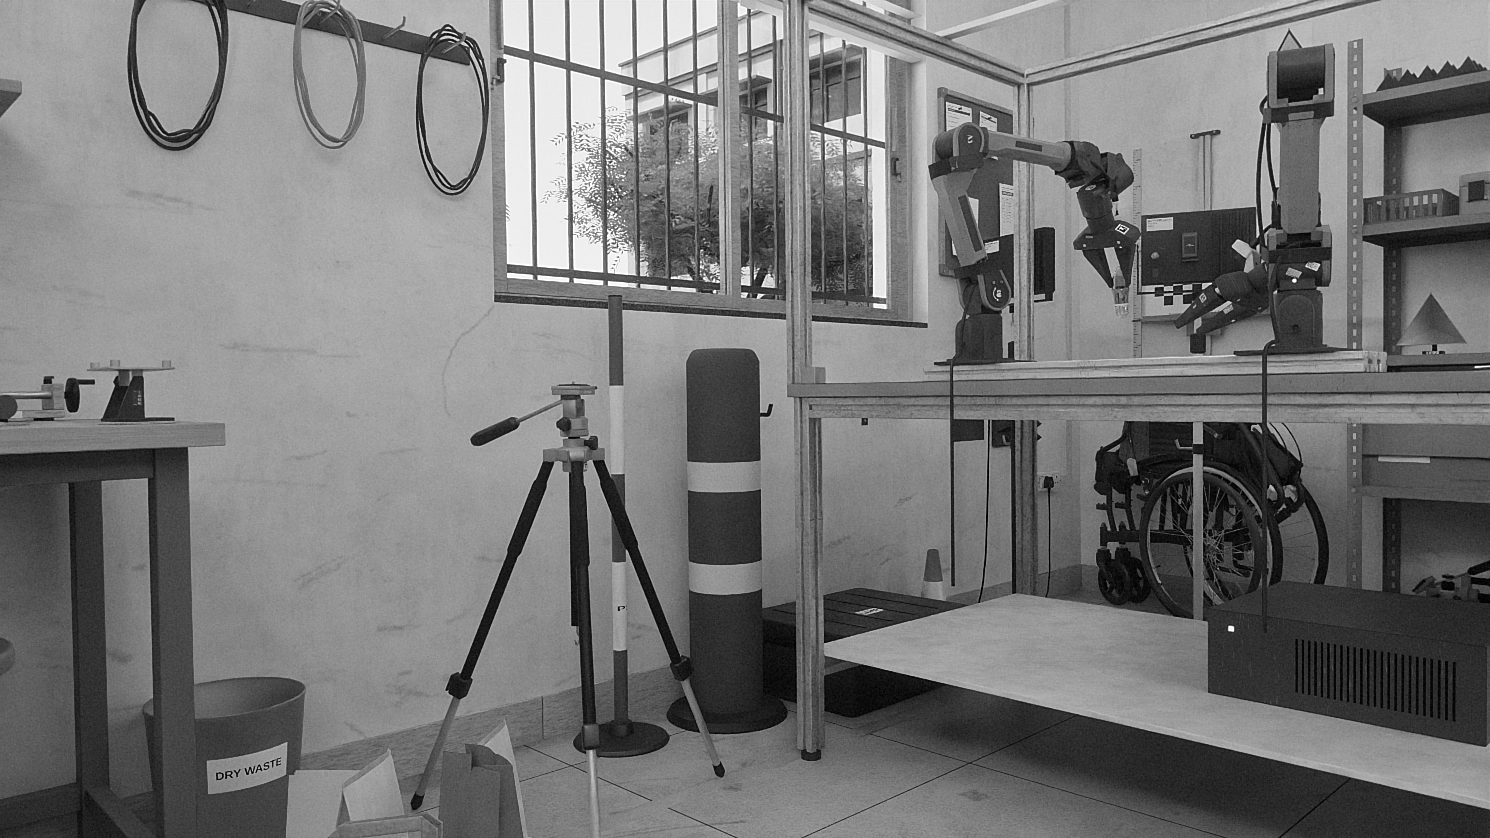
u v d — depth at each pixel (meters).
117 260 1.795
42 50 1.717
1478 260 3.168
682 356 2.686
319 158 2.034
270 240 1.972
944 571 3.496
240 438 1.937
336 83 2.056
